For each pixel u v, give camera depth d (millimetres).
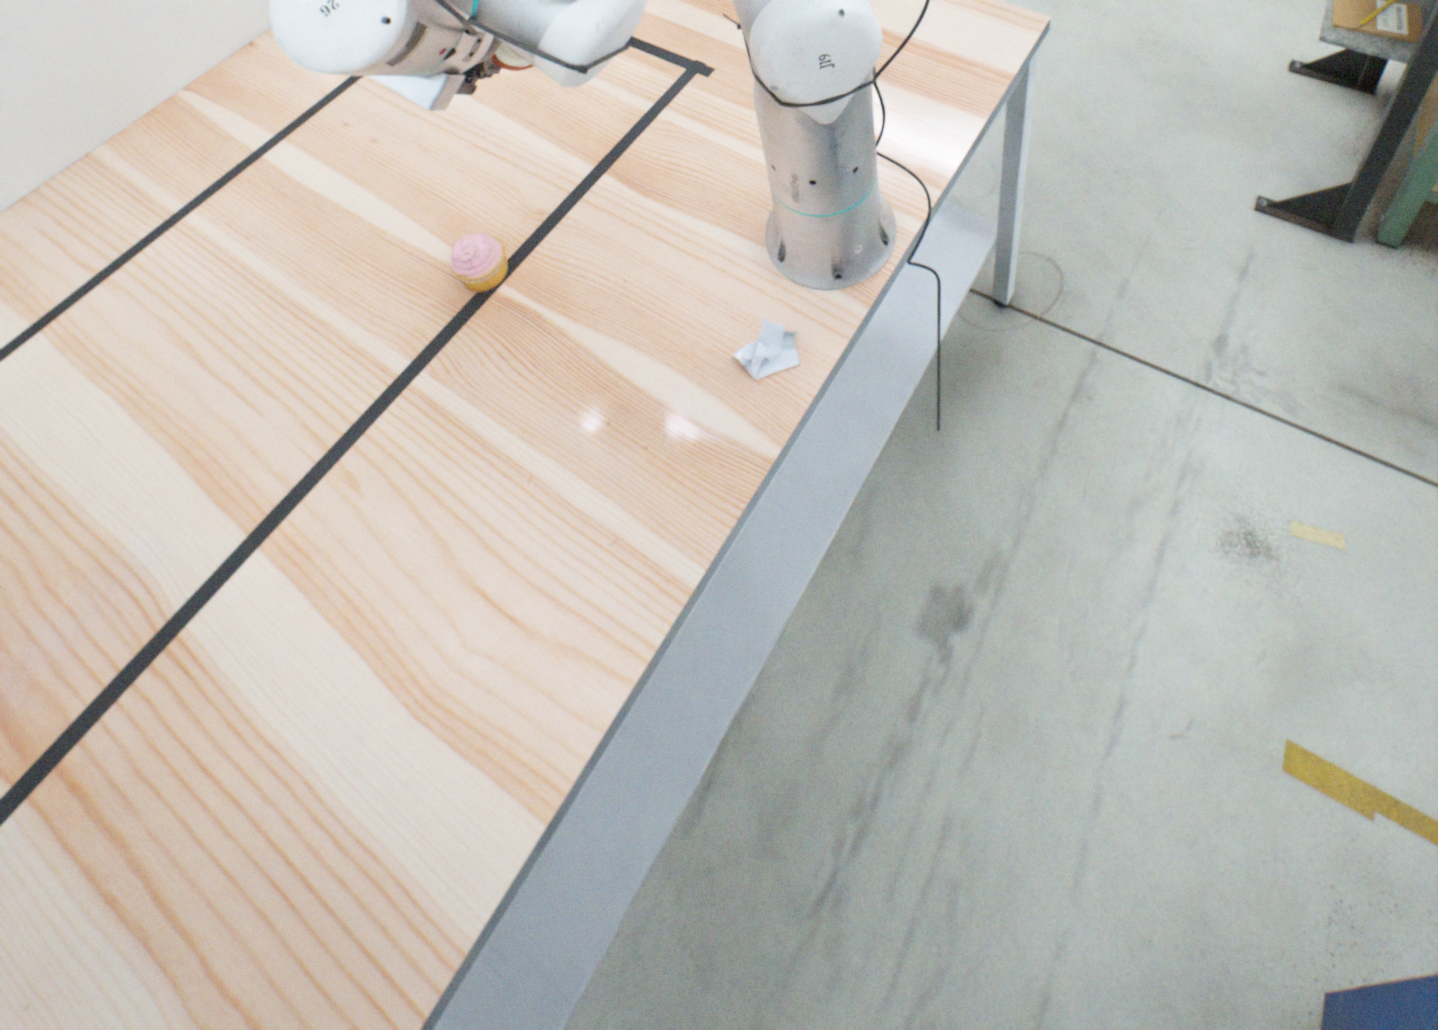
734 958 1220
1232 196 2046
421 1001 670
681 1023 1180
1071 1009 1165
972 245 1736
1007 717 1389
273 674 828
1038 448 1675
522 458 956
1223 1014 1153
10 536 935
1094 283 1913
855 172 982
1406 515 1552
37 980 692
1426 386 1708
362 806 755
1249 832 1275
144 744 797
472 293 1106
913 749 1368
